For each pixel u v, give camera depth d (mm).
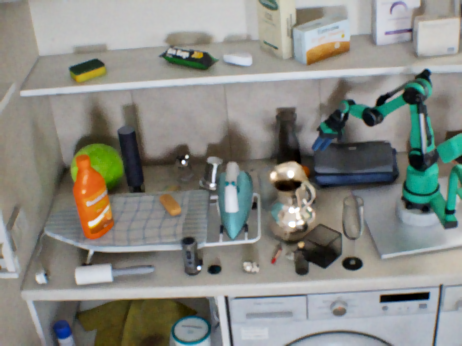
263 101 2431
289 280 2027
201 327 2287
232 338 2296
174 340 2268
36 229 2263
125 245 2083
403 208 2156
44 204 2356
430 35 2090
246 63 2155
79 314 2548
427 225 2140
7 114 2063
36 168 2296
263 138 2508
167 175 2520
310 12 2265
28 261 2171
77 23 2307
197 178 2490
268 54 2220
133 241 2093
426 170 2071
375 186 2365
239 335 2181
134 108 2460
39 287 2081
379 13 2159
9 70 2090
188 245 2014
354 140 2501
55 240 2263
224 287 2032
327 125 2275
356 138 2496
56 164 2508
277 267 2077
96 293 2059
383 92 2397
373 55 2160
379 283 2006
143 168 2570
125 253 2184
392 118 2449
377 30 2187
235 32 2311
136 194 2293
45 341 2210
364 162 2382
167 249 2089
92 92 2429
